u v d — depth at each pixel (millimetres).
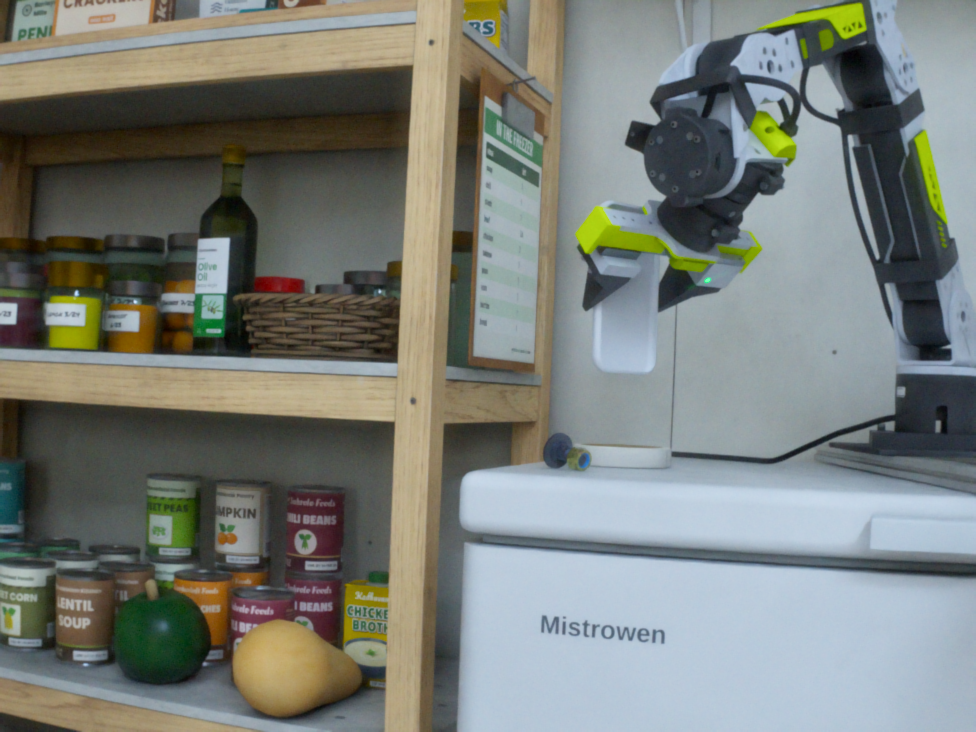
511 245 1396
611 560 988
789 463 1367
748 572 953
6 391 1386
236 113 1688
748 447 1538
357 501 1702
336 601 1570
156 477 1613
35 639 1470
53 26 1631
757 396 1538
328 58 1269
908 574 916
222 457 1773
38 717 1356
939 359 1247
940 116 1478
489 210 1323
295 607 1553
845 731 922
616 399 1595
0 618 1477
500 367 1376
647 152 930
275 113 1684
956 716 895
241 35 1302
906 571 933
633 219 983
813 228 1524
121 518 1826
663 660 971
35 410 1888
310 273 1740
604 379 1601
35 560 1537
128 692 1320
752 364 1542
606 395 1599
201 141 1754
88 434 1852
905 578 914
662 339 1579
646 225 987
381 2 1253
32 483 1885
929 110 1483
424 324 1218
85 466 1852
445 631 1654
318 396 1254
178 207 1817
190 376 1304
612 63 1615
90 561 1579
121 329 1521
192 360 1301
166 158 1828
